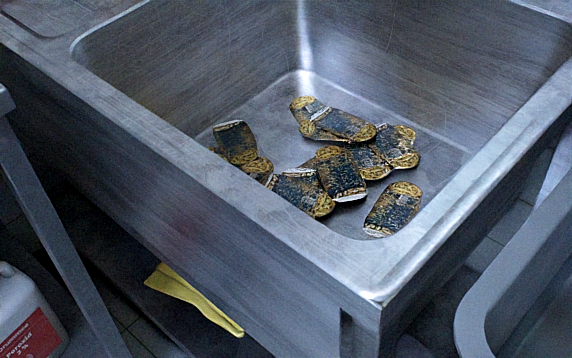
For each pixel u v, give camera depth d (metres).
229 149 1.050
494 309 0.556
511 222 1.217
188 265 0.847
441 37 0.934
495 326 0.601
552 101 0.673
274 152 1.052
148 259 1.431
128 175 0.799
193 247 0.785
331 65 1.147
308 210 0.934
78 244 1.475
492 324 0.584
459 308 0.549
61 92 0.773
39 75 0.796
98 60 0.864
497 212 0.870
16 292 1.121
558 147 0.958
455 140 1.031
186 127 1.058
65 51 0.802
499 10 0.841
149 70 0.941
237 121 1.110
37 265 1.446
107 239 1.480
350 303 0.544
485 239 1.303
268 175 0.986
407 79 1.031
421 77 1.007
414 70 1.009
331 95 1.148
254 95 1.156
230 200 0.602
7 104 0.765
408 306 0.746
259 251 0.637
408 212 0.938
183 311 1.328
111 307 1.581
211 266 0.778
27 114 0.985
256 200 0.601
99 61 0.866
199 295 1.353
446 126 1.028
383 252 0.548
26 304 1.131
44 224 0.934
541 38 0.820
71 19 0.868
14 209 1.598
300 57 1.181
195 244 0.772
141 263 1.424
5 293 1.117
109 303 1.590
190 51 0.986
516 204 1.179
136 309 1.573
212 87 1.062
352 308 0.547
